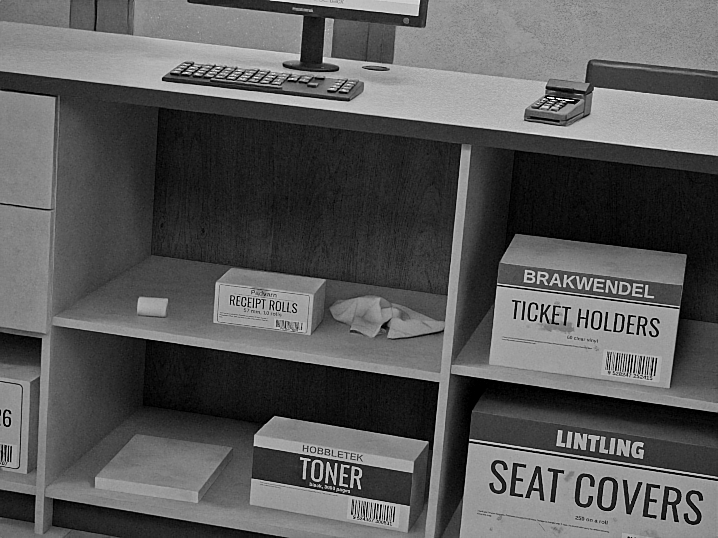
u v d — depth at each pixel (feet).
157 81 11.716
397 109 11.400
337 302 12.937
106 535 12.491
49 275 11.939
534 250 11.809
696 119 11.957
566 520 11.710
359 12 12.355
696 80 17.377
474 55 18.051
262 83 11.699
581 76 17.855
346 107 11.320
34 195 11.820
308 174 13.431
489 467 11.752
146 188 13.555
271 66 12.744
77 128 12.061
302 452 12.159
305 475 12.188
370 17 12.342
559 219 13.076
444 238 13.300
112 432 13.492
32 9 19.003
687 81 17.390
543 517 11.741
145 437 13.214
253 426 13.862
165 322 12.154
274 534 12.037
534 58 17.922
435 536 11.816
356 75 12.651
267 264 13.656
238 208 13.612
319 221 13.490
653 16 17.574
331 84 11.820
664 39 17.597
